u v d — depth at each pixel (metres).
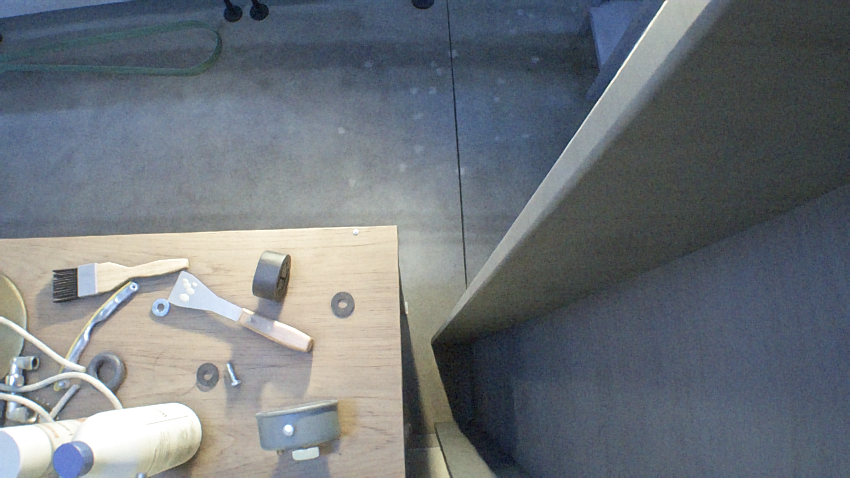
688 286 0.320
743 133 0.140
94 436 0.495
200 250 0.763
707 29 0.093
